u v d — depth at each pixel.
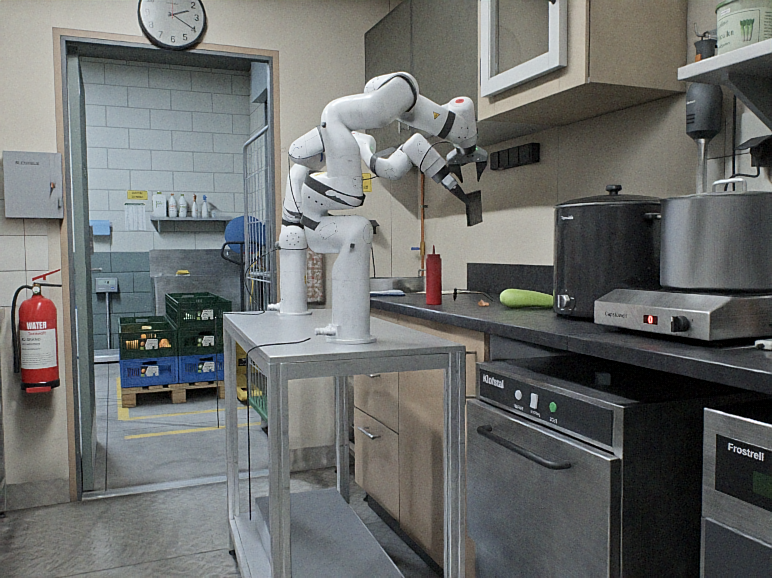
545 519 1.521
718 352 1.233
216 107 7.627
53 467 2.992
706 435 1.184
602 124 2.239
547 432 1.512
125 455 3.715
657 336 1.459
